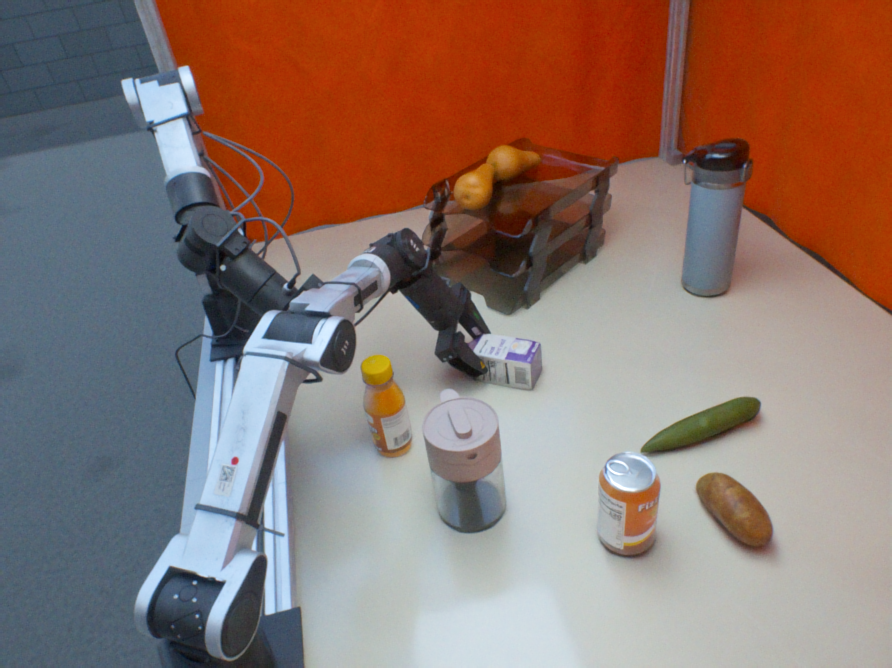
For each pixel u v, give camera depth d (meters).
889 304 1.056
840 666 0.648
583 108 1.513
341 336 0.714
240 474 0.624
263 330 0.719
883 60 0.966
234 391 0.659
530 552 0.795
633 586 0.743
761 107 1.255
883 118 0.987
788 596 0.710
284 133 1.412
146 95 0.895
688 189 1.464
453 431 0.766
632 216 1.401
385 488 0.902
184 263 0.850
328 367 0.696
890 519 0.766
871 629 0.672
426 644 0.721
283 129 1.407
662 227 1.350
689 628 0.697
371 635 0.738
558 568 0.773
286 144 1.426
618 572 0.759
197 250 0.823
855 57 1.020
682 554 0.766
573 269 1.270
